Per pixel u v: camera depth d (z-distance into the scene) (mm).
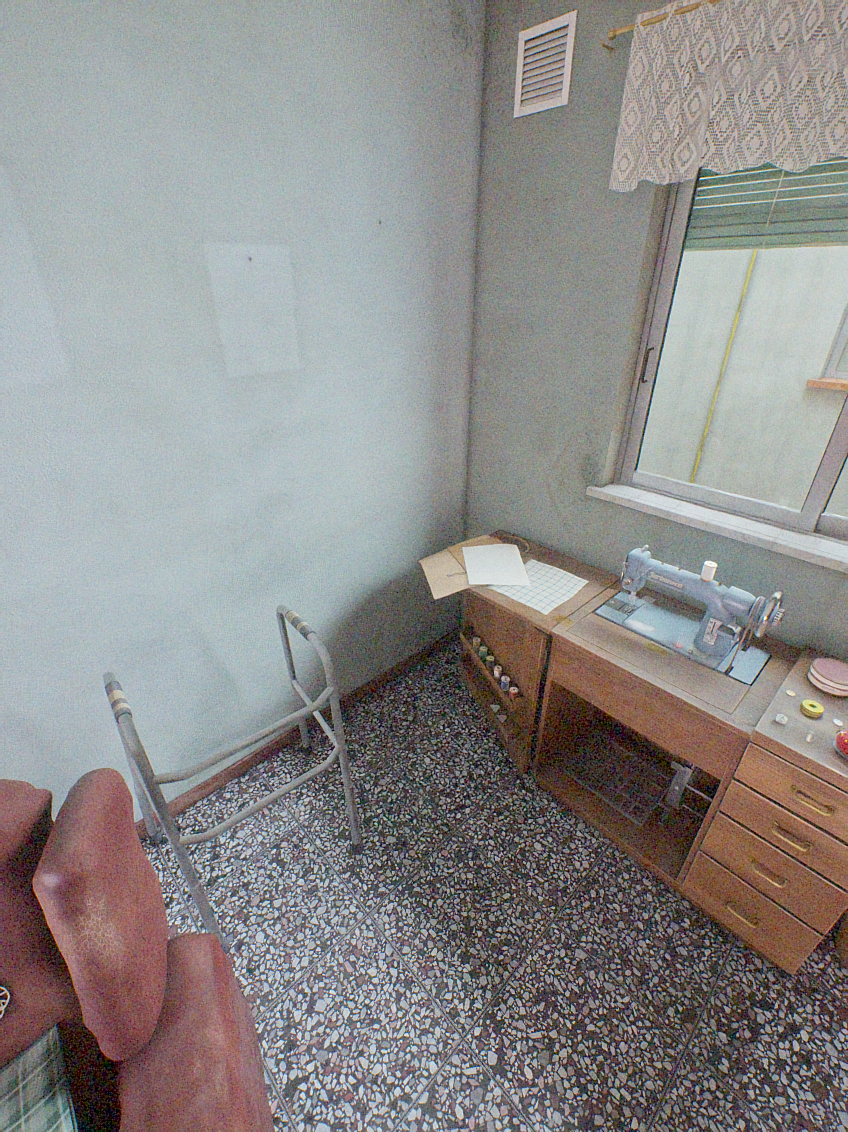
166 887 1597
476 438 2147
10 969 708
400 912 1531
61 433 1180
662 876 1598
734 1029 1283
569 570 1837
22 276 1036
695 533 1603
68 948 675
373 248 1555
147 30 1030
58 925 664
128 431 1275
